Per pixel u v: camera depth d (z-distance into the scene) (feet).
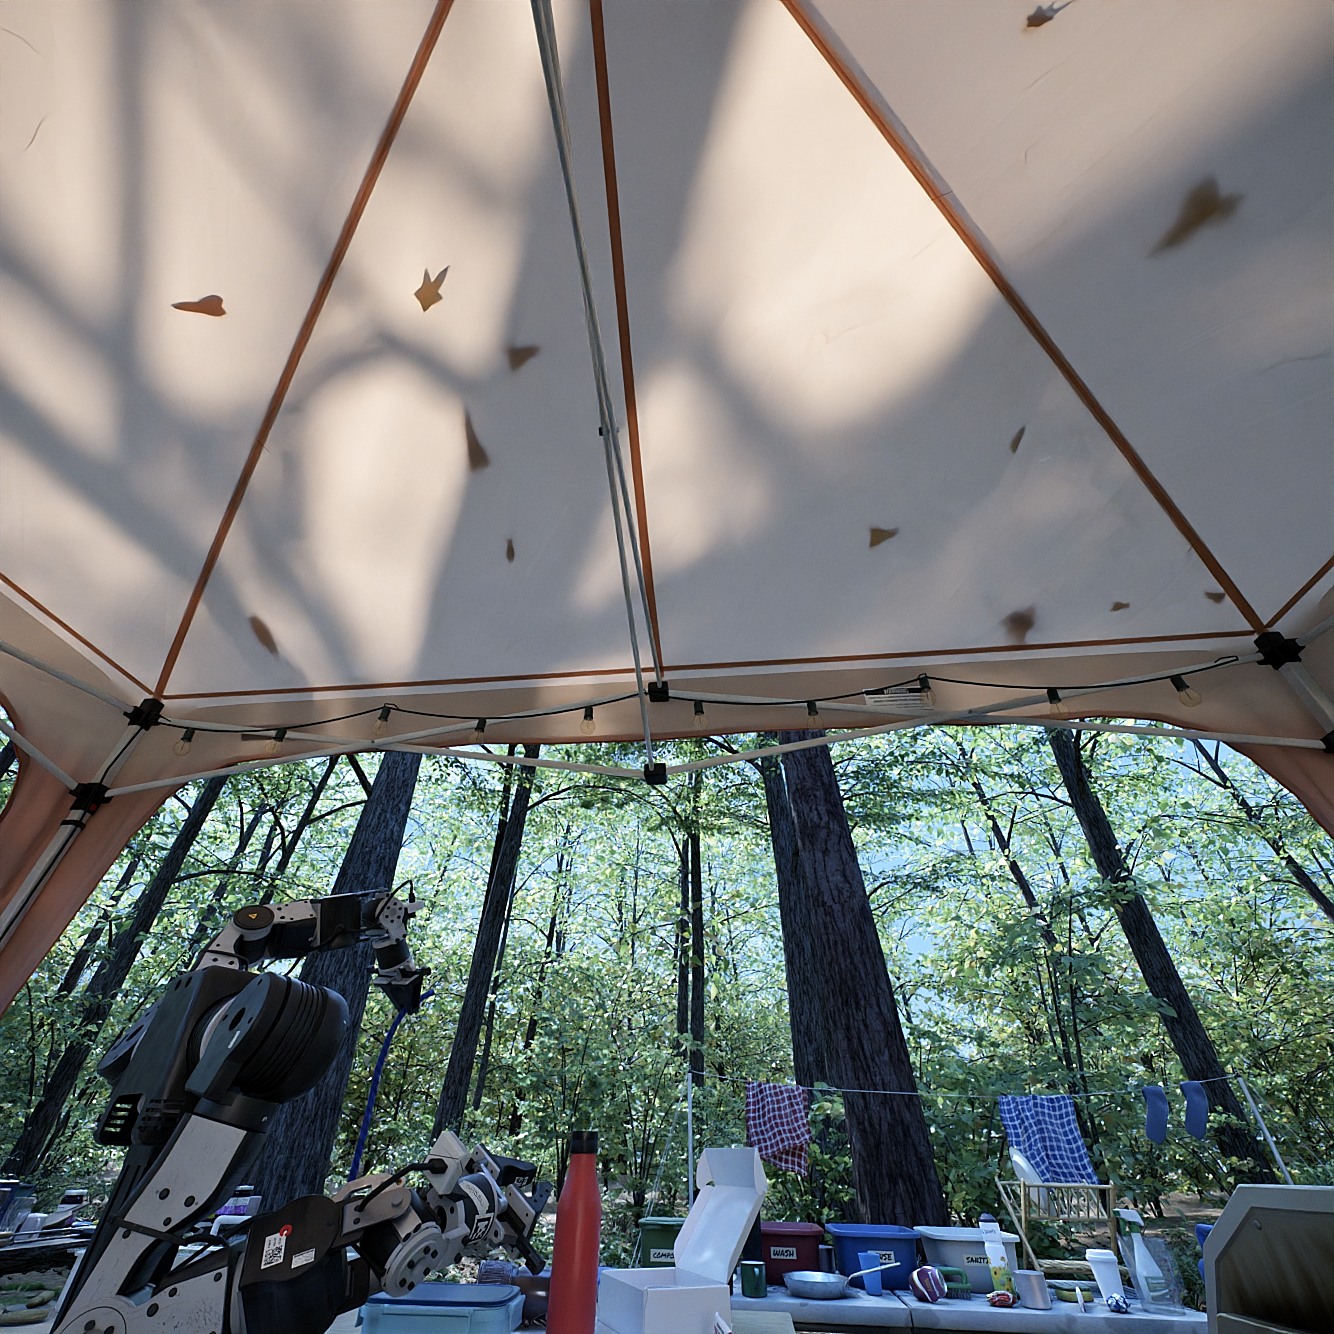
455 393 4.313
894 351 4.062
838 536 4.556
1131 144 3.173
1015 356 4.106
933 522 4.486
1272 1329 1.283
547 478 4.506
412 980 3.678
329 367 4.426
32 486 4.212
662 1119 35.732
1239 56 2.798
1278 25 2.689
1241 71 2.826
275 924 3.314
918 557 4.615
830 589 4.782
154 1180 1.718
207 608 5.321
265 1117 1.902
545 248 3.991
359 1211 1.794
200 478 4.653
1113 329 3.819
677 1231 6.834
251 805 86.078
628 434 4.390
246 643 5.429
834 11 3.499
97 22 3.039
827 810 20.547
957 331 4.040
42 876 4.778
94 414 4.057
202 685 5.735
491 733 5.267
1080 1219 7.476
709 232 3.899
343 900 3.535
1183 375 3.806
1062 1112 10.353
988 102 3.368
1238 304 3.428
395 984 3.687
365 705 5.670
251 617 5.291
